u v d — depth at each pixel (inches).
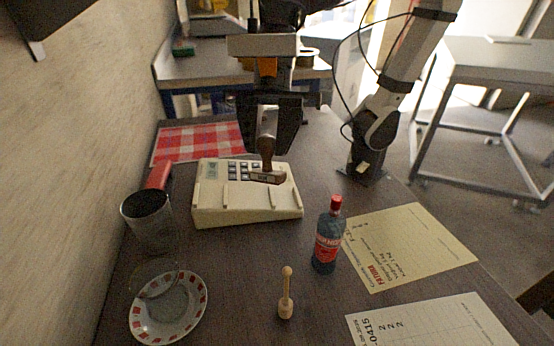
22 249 9.87
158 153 27.08
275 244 18.04
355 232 18.86
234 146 28.19
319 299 14.97
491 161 77.36
